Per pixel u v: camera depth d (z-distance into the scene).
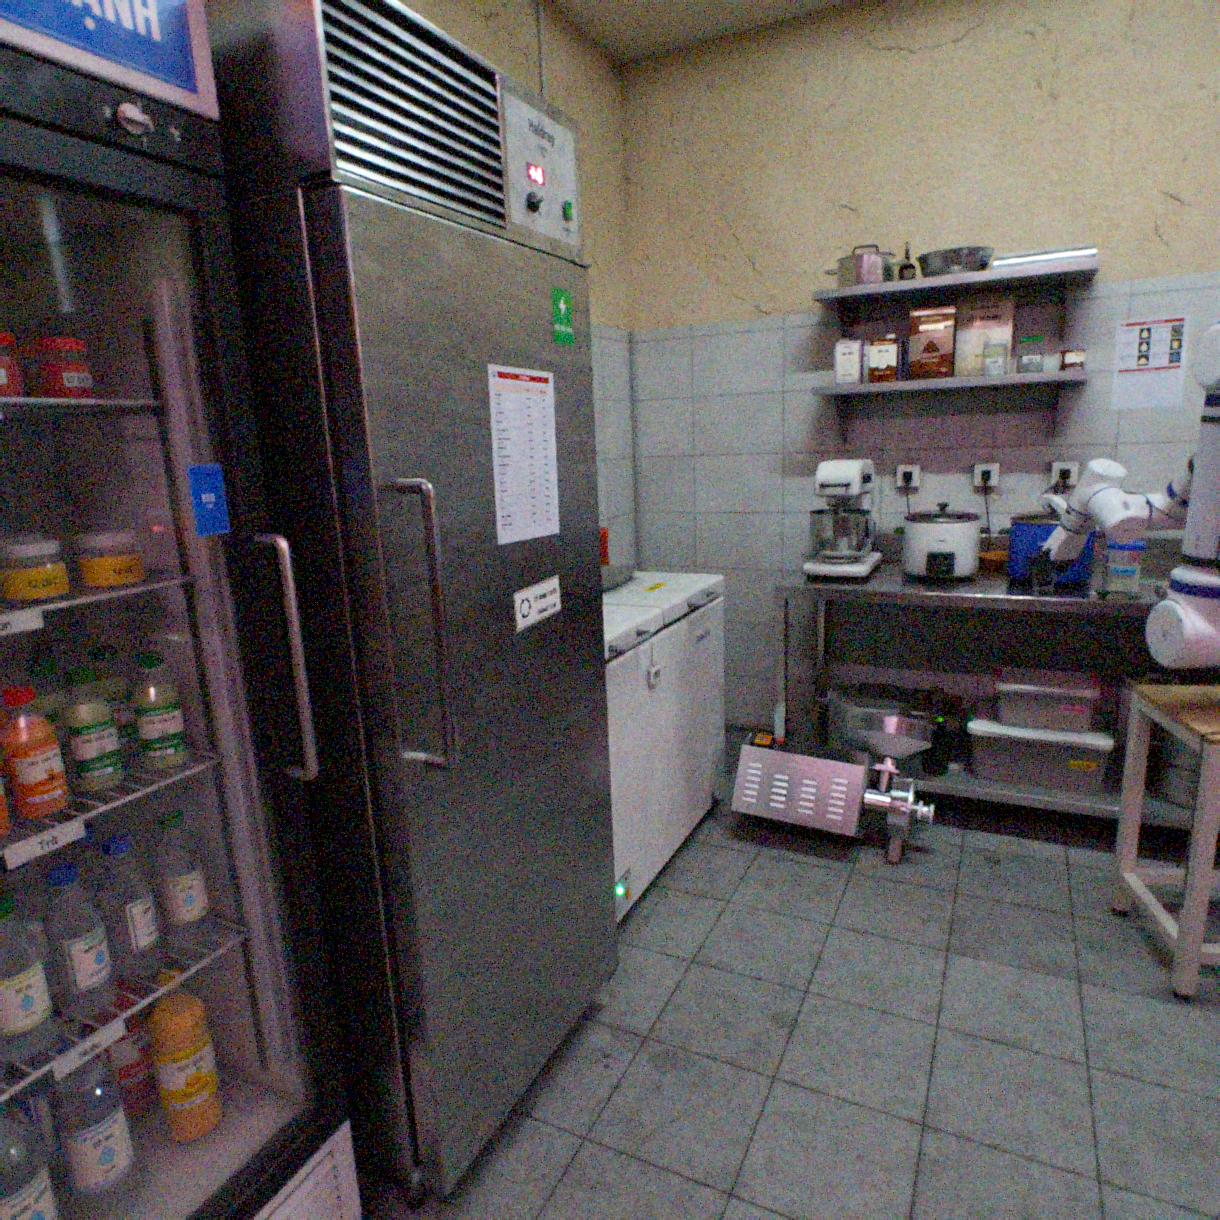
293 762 1.190
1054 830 2.728
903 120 2.975
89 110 0.879
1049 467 3.004
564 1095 1.720
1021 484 3.057
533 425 1.465
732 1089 1.717
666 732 2.444
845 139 3.072
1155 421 2.832
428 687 1.245
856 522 2.847
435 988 1.307
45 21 0.831
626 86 3.389
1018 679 2.702
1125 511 2.139
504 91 1.341
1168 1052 1.766
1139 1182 1.471
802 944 2.186
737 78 3.193
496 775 1.428
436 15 2.350
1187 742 1.869
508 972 1.505
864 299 3.040
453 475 1.267
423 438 1.198
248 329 1.146
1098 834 2.690
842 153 3.087
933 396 3.125
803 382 3.327
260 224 1.095
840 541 2.866
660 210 3.437
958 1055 1.782
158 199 0.955
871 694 2.931
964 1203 1.446
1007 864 2.533
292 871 1.203
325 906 1.346
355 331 1.068
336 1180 1.336
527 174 1.415
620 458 3.604
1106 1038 1.813
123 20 0.901
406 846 1.233
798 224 3.209
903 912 2.309
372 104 1.086
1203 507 1.779
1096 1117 1.611
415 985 1.292
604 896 1.860
